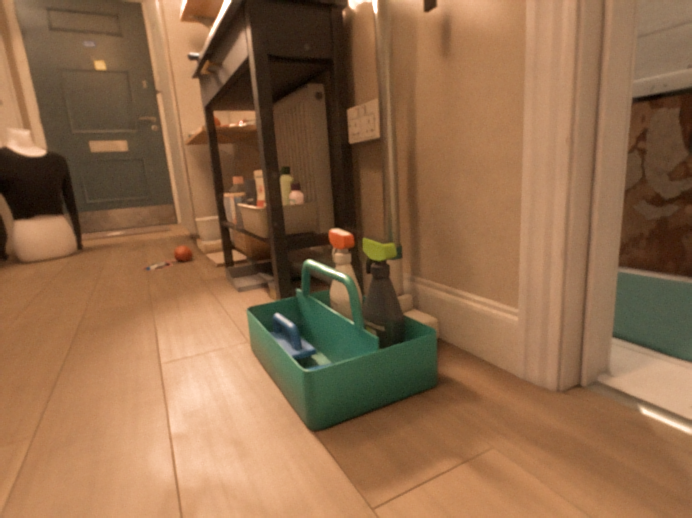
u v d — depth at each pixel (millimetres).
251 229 1183
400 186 945
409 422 595
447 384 692
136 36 3554
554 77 559
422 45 801
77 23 3347
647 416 570
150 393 732
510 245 688
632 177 1266
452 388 678
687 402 596
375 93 975
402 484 479
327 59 1009
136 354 910
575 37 532
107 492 499
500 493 456
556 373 639
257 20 905
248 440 580
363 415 620
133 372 821
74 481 522
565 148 565
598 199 586
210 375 785
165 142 3789
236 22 983
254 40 909
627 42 576
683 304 963
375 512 442
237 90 1244
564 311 618
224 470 523
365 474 499
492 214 712
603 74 552
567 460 498
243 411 654
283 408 655
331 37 997
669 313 915
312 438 575
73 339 1033
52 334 1080
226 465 532
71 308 1311
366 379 611
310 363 799
